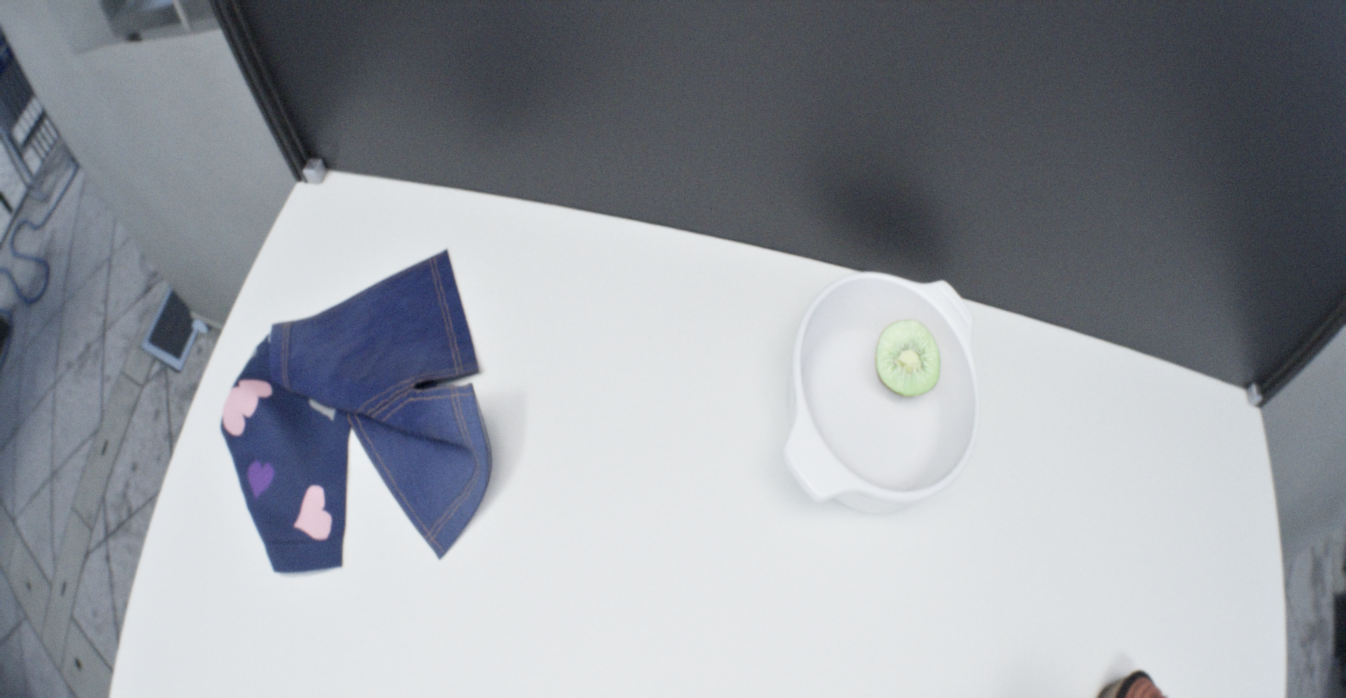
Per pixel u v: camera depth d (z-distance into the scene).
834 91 0.350
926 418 0.407
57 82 0.615
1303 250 0.260
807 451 0.343
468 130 0.451
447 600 0.349
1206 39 0.210
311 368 0.400
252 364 0.398
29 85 1.507
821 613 0.351
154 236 1.040
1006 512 0.378
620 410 0.416
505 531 0.373
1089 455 0.397
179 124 0.632
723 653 0.340
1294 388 0.439
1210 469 0.382
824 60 0.334
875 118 0.357
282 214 0.502
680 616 0.351
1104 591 0.342
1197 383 0.428
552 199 0.498
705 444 0.405
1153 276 0.369
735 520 0.380
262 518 0.350
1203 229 0.311
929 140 0.356
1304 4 0.139
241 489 0.359
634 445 0.404
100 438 1.256
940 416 0.397
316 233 0.490
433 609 0.345
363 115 0.456
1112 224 0.350
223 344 0.431
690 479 0.393
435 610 0.345
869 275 0.404
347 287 0.461
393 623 0.339
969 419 0.361
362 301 0.449
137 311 1.490
